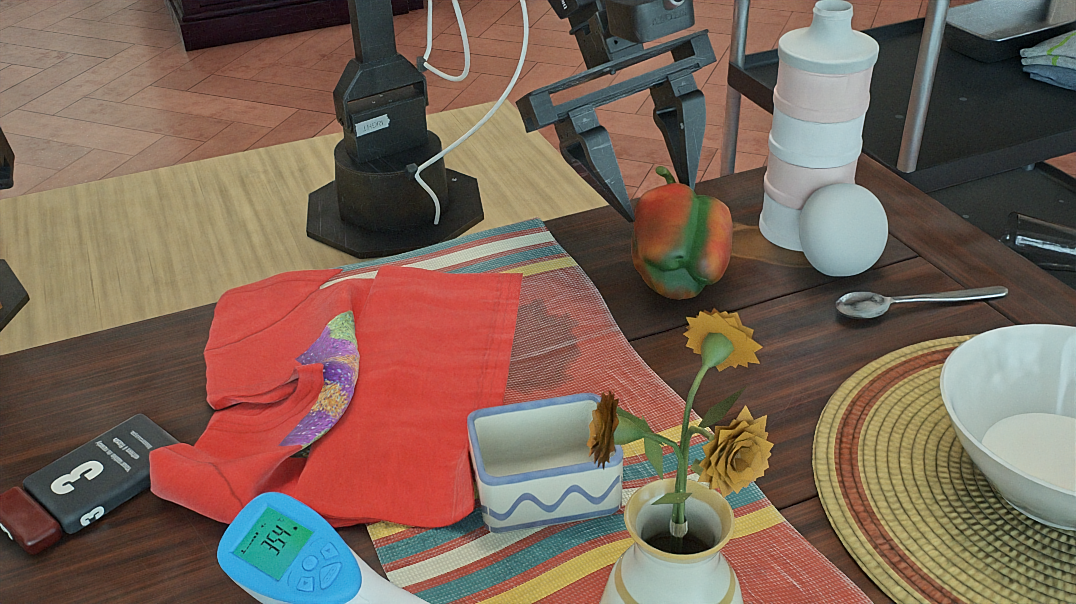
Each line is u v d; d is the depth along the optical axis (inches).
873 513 23.63
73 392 28.21
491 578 22.58
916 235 33.37
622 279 31.84
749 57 68.67
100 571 23.14
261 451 25.63
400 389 27.31
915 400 26.70
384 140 46.20
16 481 25.51
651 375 27.98
